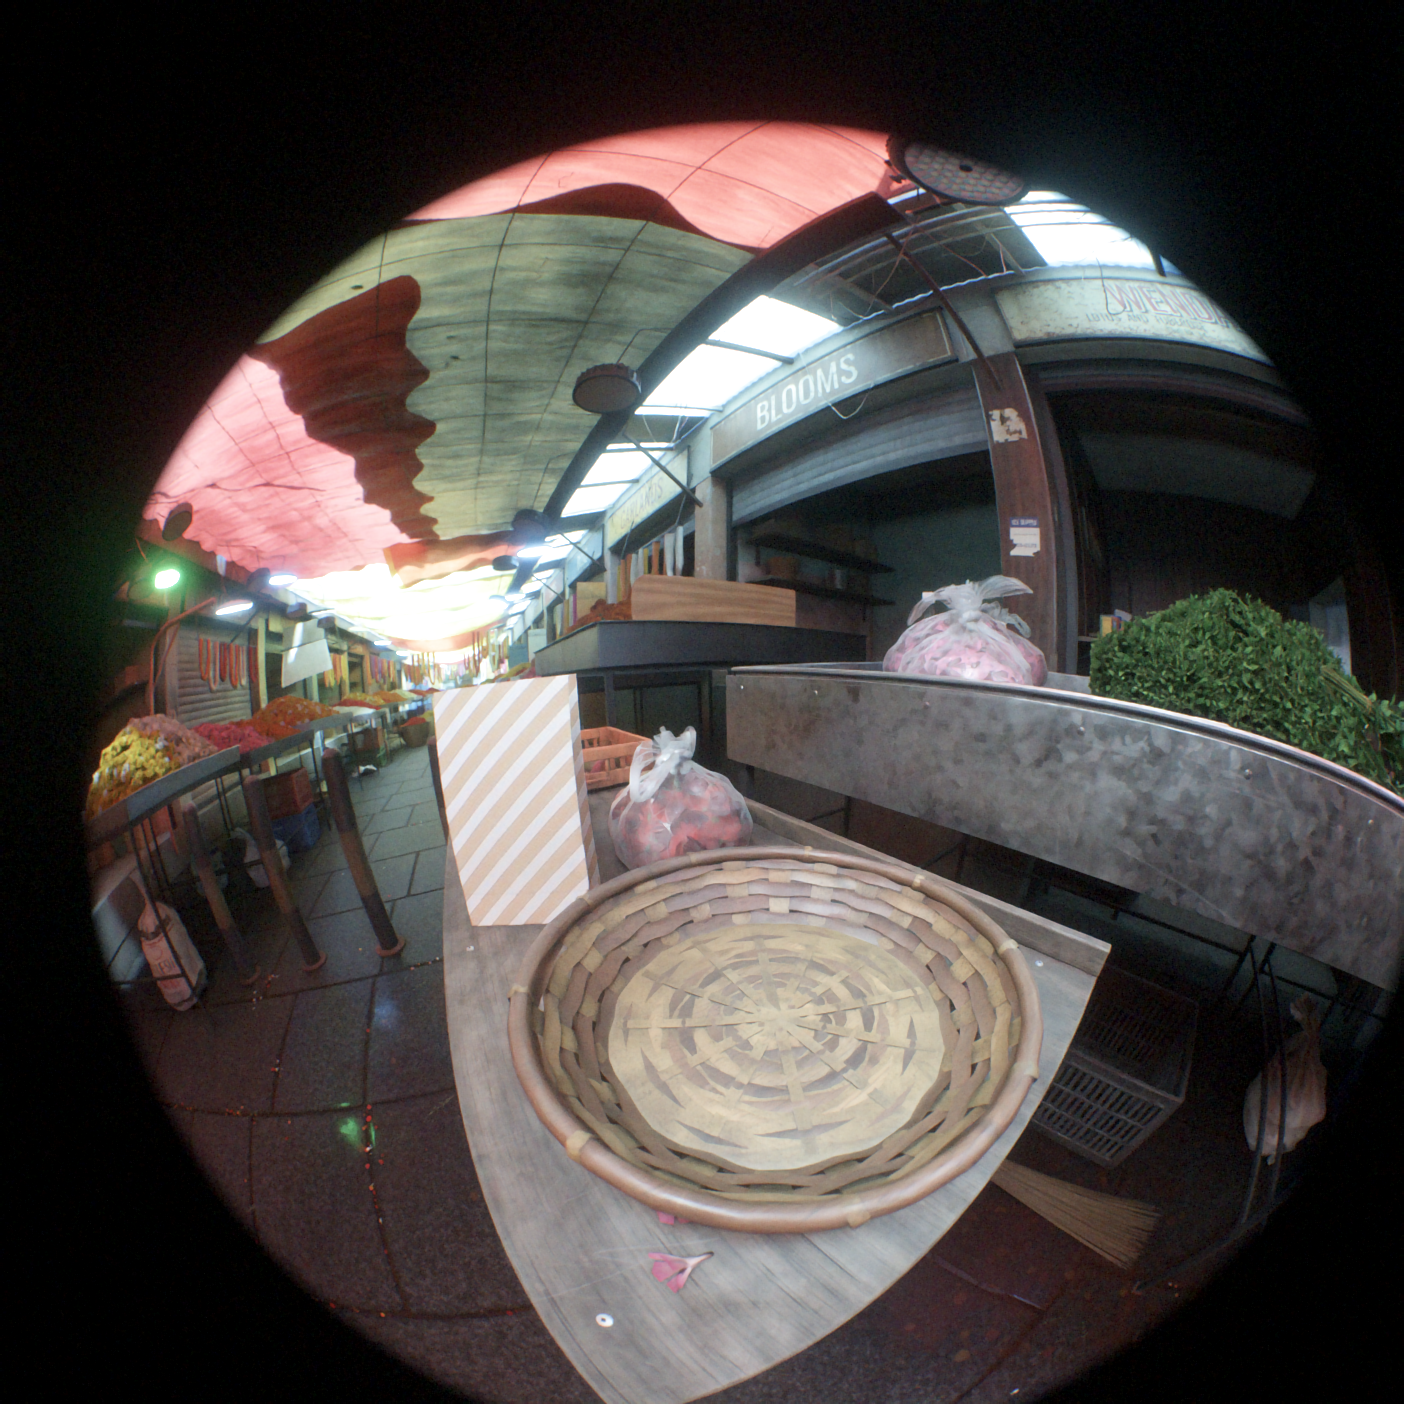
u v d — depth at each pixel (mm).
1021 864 1416
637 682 2536
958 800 413
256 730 1374
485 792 338
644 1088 205
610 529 4022
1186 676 398
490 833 347
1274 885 138
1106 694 569
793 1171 153
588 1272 88
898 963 317
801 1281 93
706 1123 184
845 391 1411
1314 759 99
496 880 358
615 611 1371
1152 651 433
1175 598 1840
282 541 1386
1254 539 968
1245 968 729
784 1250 111
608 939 315
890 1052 230
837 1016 266
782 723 618
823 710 547
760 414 1891
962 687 393
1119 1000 702
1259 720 280
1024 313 564
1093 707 287
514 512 3081
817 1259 105
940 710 410
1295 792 119
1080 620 1411
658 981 301
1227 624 328
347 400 594
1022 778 349
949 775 417
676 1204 99
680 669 1276
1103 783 282
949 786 419
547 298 633
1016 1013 200
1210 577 1497
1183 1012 535
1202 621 372
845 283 754
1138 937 1158
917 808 458
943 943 303
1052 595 1107
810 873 401
